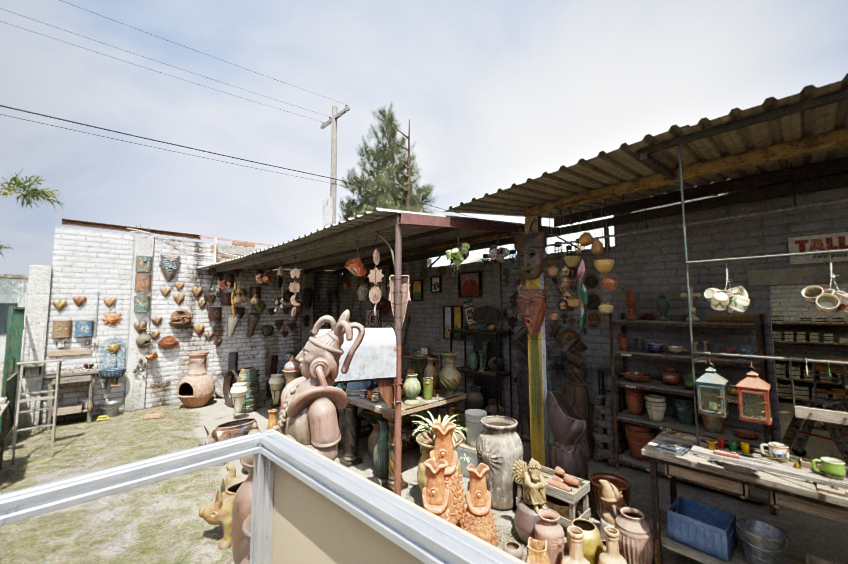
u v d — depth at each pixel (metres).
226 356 7.937
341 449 4.892
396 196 13.341
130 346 6.797
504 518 3.281
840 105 2.152
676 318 4.331
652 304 4.517
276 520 0.688
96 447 5.001
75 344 6.322
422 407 4.027
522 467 3.071
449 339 6.894
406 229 4.270
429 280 7.372
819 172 3.435
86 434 5.502
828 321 7.084
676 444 2.708
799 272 3.615
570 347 4.657
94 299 6.528
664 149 2.516
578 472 3.395
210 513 2.920
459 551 0.363
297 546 0.629
